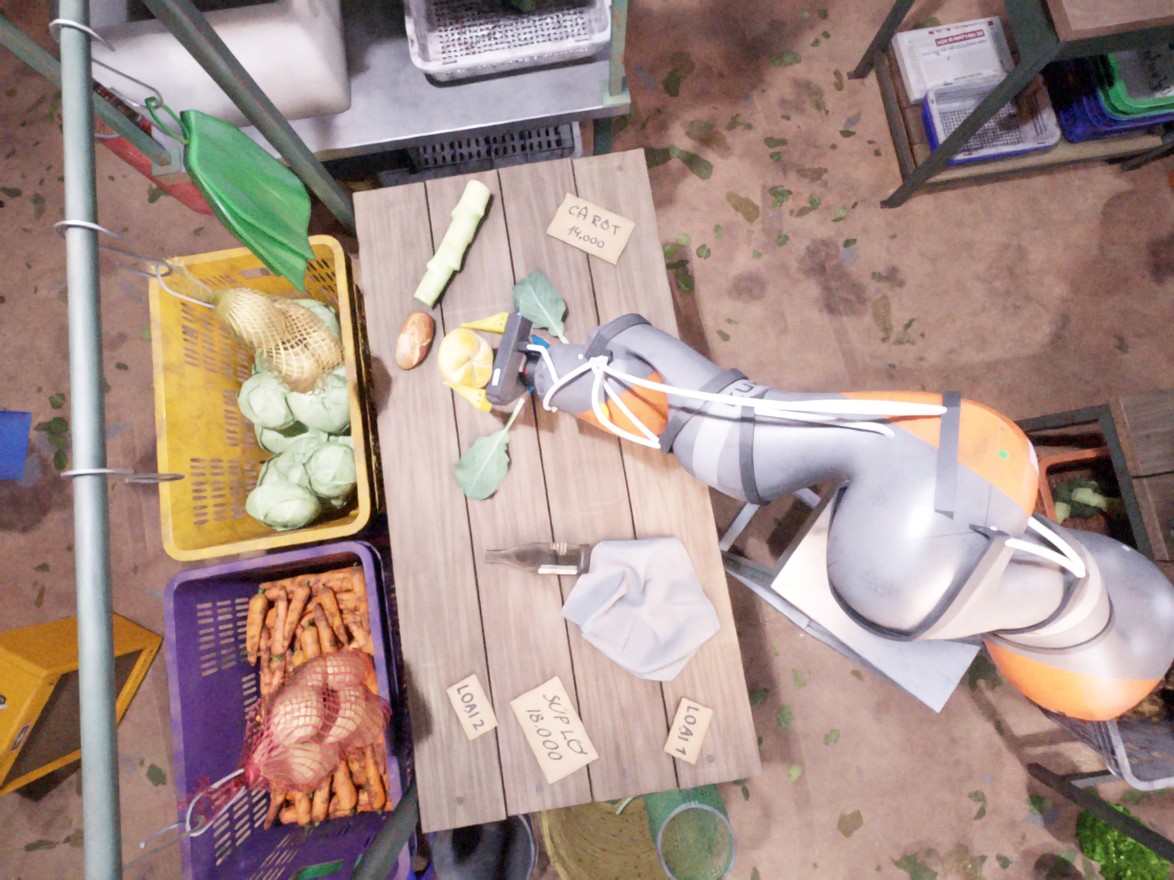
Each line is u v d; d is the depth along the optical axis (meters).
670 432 0.563
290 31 0.831
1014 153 1.616
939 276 1.789
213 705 1.078
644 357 0.595
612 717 0.861
